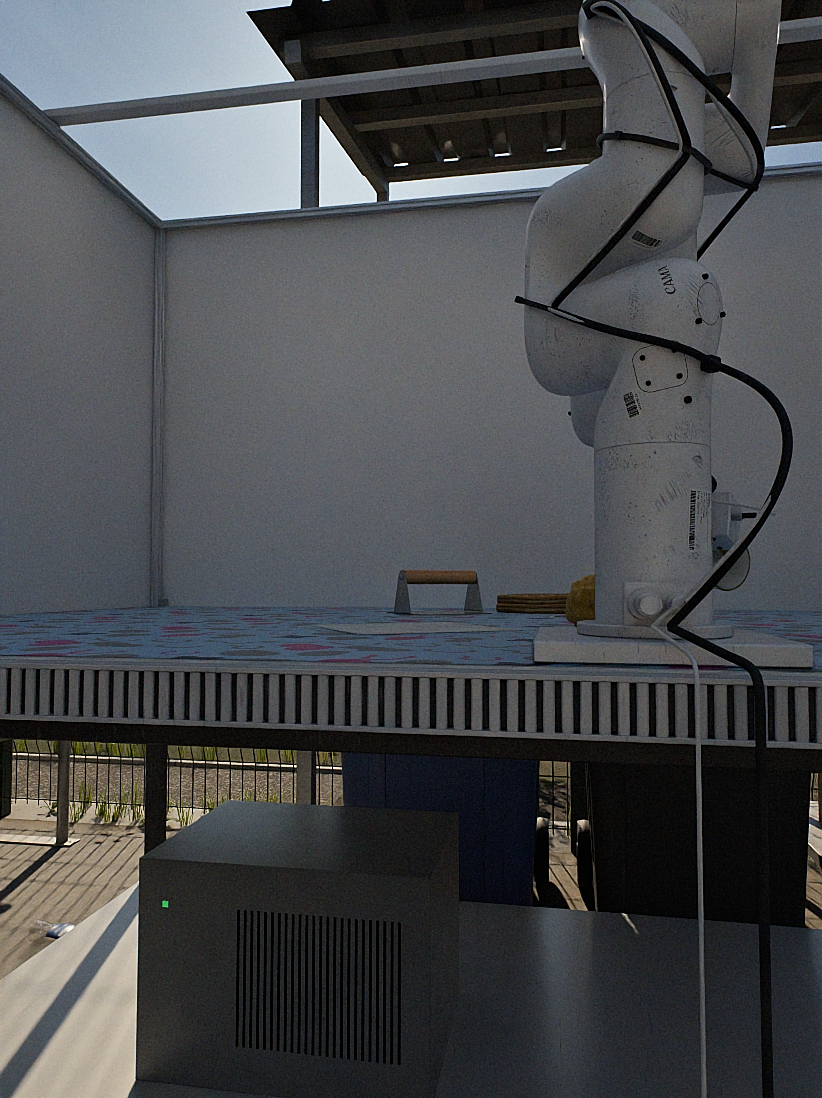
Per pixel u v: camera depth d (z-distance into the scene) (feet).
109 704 2.021
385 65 7.088
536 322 2.377
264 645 2.511
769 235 5.783
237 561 6.435
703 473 2.113
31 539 5.040
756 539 5.719
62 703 2.037
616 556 2.131
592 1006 4.403
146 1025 3.752
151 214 6.445
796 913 6.049
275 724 1.925
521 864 6.443
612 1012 4.343
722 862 6.132
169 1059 3.725
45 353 5.191
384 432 6.252
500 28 6.243
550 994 4.529
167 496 6.568
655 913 6.230
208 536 6.489
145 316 6.450
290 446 6.390
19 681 2.062
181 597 6.512
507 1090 3.678
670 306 2.060
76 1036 4.114
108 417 5.909
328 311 6.375
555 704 1.819
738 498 5.752
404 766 6.585
